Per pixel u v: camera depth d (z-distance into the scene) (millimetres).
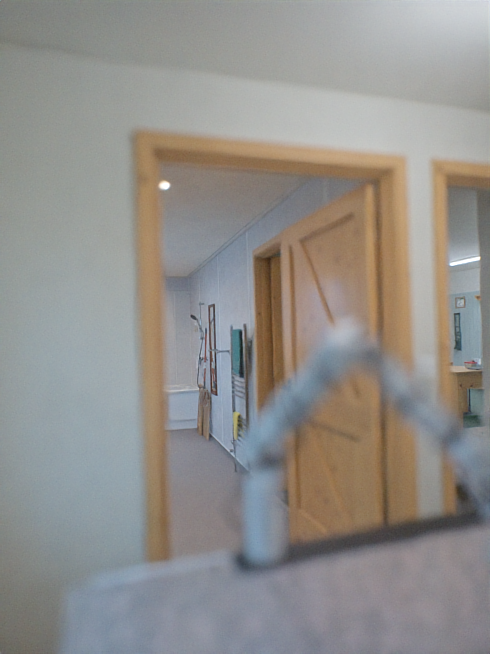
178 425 6471
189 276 7036
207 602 1022
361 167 1818
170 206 3289
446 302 1906
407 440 1839
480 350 7115
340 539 1270
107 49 1484
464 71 1672
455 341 7633
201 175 2673
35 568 1454
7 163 1452
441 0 1307
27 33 1396
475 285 7179
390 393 863
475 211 3683
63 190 1498
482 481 810
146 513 1540
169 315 7137
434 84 1755
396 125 1870
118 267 1544
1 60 1452
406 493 1836
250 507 1169
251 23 1381
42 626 1457
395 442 1887
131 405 1548
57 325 1486
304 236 2556
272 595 1042
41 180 1480
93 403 1513
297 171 1797
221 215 3577
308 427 2574
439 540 1289
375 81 1722
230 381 4784
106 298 1531
